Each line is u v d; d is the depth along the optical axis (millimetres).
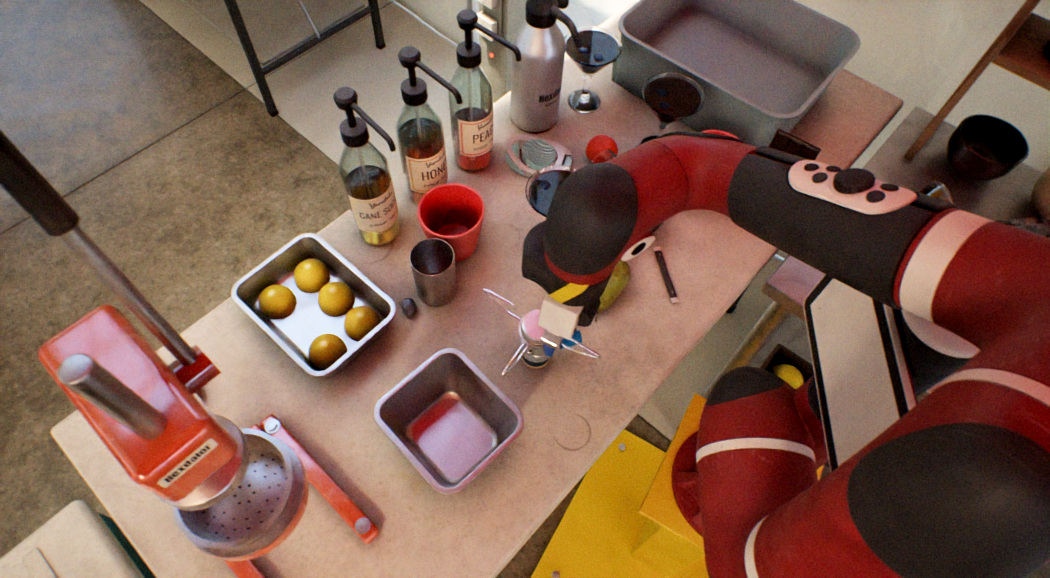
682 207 693
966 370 404
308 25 2309
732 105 1154
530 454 930
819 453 794
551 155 1202
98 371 430
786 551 533
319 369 983
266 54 2225
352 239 1115
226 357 995
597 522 1640
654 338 1032
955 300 473
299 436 935
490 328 1033
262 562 847
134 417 479
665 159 670
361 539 865
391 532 870
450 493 812
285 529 686
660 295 1073
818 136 1270
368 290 1021
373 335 967
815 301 782
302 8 2233
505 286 1074
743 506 708
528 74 1135
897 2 1389
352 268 1025
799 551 511
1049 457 338
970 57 1336
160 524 868
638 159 669
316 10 2353
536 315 929
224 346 1005
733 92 1134
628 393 982
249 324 1025
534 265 749
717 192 664
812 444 768
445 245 1003
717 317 1060
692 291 1079
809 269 1108
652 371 1002
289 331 1016
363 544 862
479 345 1017
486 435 939
